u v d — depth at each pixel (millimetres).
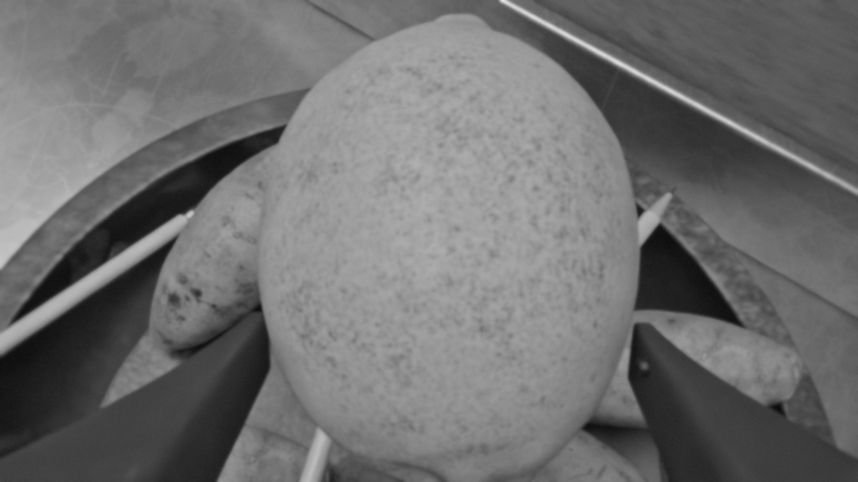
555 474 242
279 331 115
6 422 266
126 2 412
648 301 315
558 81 118
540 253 103
